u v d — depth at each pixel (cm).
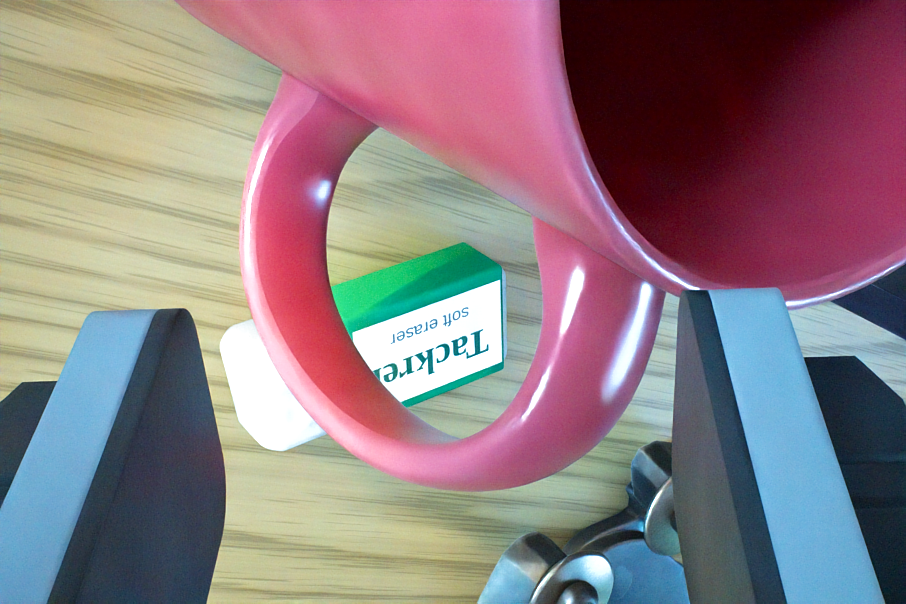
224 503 10.7
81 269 19.1
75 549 7.5
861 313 20.3
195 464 9.8
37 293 18.9
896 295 19.3
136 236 19.4
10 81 17.4
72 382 8.8
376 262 22.2
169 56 18.6
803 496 7.5
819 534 7.2
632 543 28.0
